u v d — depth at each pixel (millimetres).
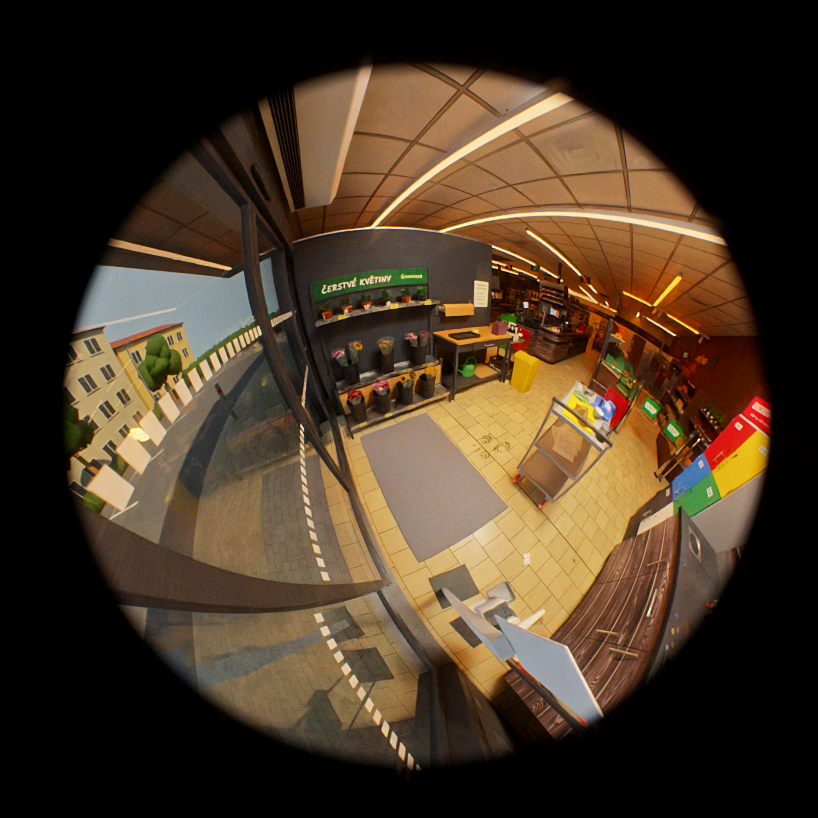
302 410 891
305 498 535
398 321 1991
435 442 1948
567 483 1356
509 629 95
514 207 951
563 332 3193
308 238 896
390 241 1297
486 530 1195
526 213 900
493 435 1973
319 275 1242
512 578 829
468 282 2007
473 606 335
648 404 1003
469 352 2813
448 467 1699
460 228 2294
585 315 6329
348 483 1481
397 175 575
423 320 2126
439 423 2175
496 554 1021
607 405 829
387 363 2019
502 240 2591
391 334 2057
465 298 2159
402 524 1292
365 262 1369
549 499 1123
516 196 677
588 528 914
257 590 96
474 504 1385
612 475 1222
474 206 1218
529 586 729
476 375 2670
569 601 463
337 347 1836
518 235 1968
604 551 647
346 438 2056
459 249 1623
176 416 87
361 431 2135
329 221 1380
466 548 1103
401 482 1602
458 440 1956
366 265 1397
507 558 974
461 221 1895
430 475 1645
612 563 436
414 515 1353
